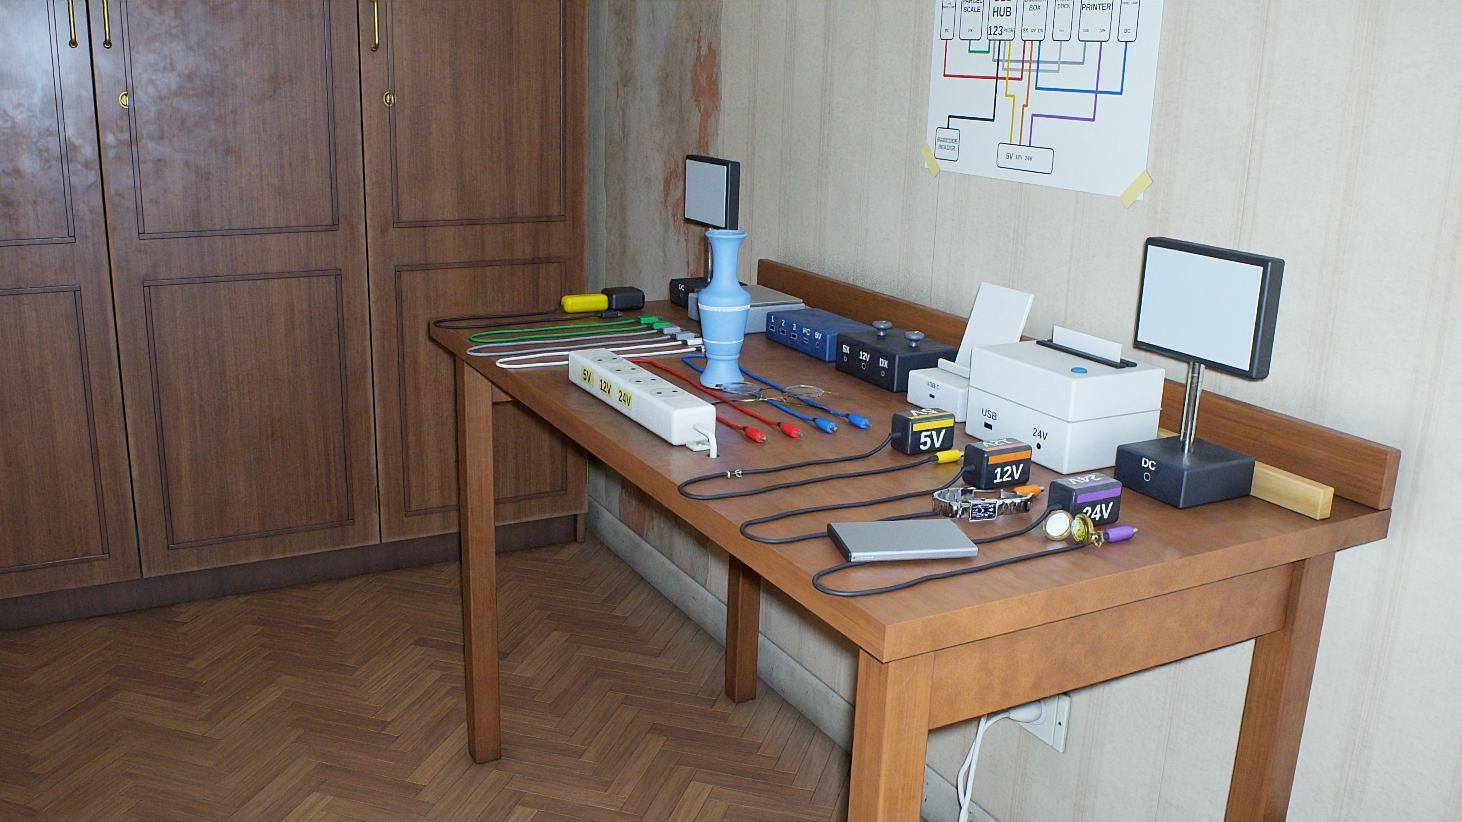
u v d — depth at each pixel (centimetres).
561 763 210.3
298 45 244.9
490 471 196.6
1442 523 117.4
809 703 225.8
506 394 196.0
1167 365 145.9
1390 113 117.7
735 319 152.7
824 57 201.9
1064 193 157.8
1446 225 114.0
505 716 224.8
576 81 273.5
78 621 255.6
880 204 192.8
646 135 263.4
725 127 233.2
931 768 196.0
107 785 198.8
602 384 147.4
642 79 262.3
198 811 193.0
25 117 225.7
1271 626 121.6
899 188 188.1
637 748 215.7
